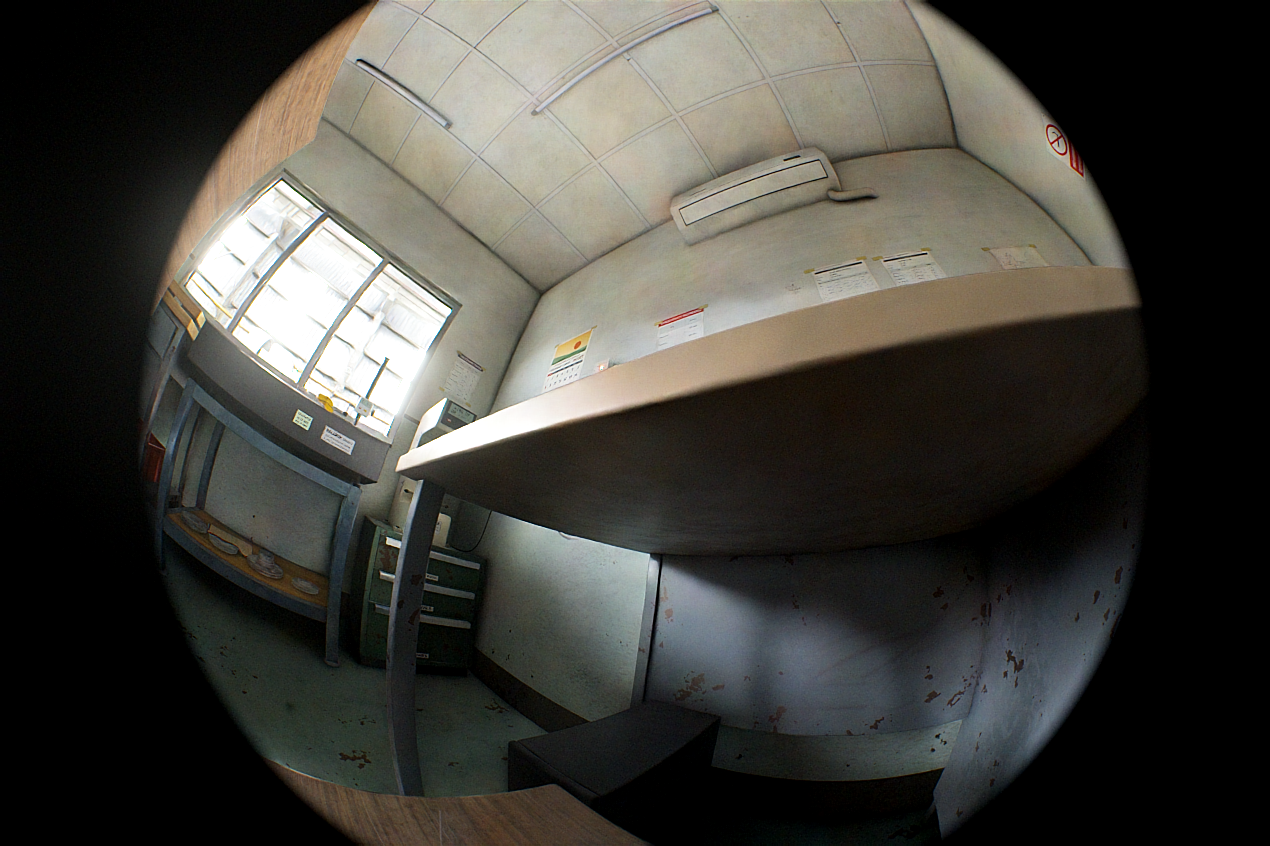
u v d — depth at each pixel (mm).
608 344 1429
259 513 593
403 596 260
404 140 1014
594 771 230
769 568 573
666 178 1498
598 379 130
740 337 96
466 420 1324
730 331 100
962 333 52
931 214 684
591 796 173
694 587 644
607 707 650
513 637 959
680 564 690
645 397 109
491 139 1198
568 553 999
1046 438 75
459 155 1261
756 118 1044
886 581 423
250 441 408
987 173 482
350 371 6459
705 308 1158
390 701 186
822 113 891
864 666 365
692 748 338
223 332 405
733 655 519
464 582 1068
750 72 785
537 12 428
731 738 459
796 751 366
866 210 890
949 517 245
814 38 458
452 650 912
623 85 950
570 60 780
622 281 1673
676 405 106
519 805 86
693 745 342
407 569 276
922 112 567
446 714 572
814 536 340
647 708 473
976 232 536
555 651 835
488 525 1365
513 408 168
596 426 128
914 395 79
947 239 620
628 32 624
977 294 50
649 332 1289
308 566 775
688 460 150
